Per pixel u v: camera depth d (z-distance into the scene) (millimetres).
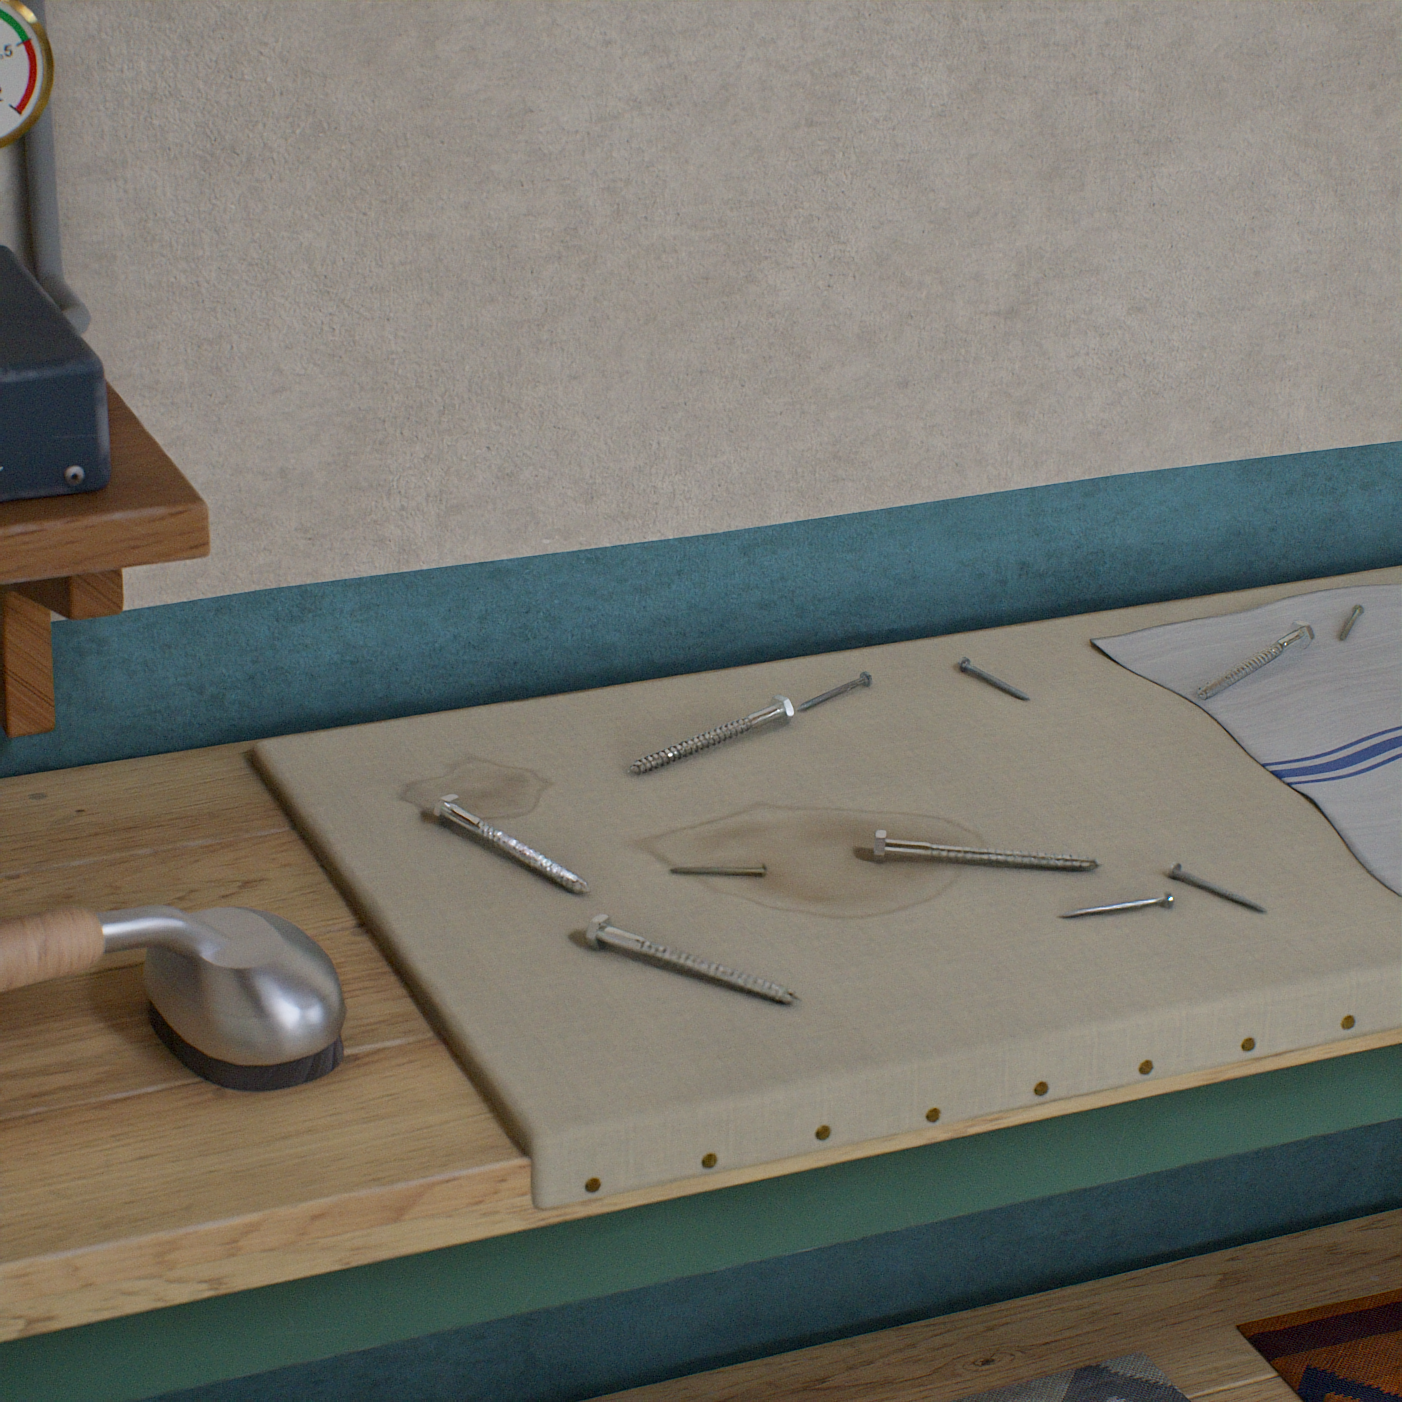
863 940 1735
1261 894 1790
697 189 1980
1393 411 2244
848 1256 2333
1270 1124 1795
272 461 1939
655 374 2016
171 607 1948
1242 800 1900
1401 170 2173
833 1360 2303
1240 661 2088
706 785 1909
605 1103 1577
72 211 1835
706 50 1948
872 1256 2341
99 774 1942
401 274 1926
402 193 1907
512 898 1774
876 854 1810
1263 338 2180
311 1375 2191
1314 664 2085
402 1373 2220
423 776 1916
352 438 1953
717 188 1985
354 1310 1605
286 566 1967
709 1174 1599
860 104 2001
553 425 2001
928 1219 1725
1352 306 2199
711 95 1960
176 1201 1515
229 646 1972
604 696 2027
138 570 1931
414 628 2016
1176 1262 2421
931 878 1803
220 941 1628
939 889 1790
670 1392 2265
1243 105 2106
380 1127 1578
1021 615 2187
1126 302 2127
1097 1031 1656
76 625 1928
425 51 1881
